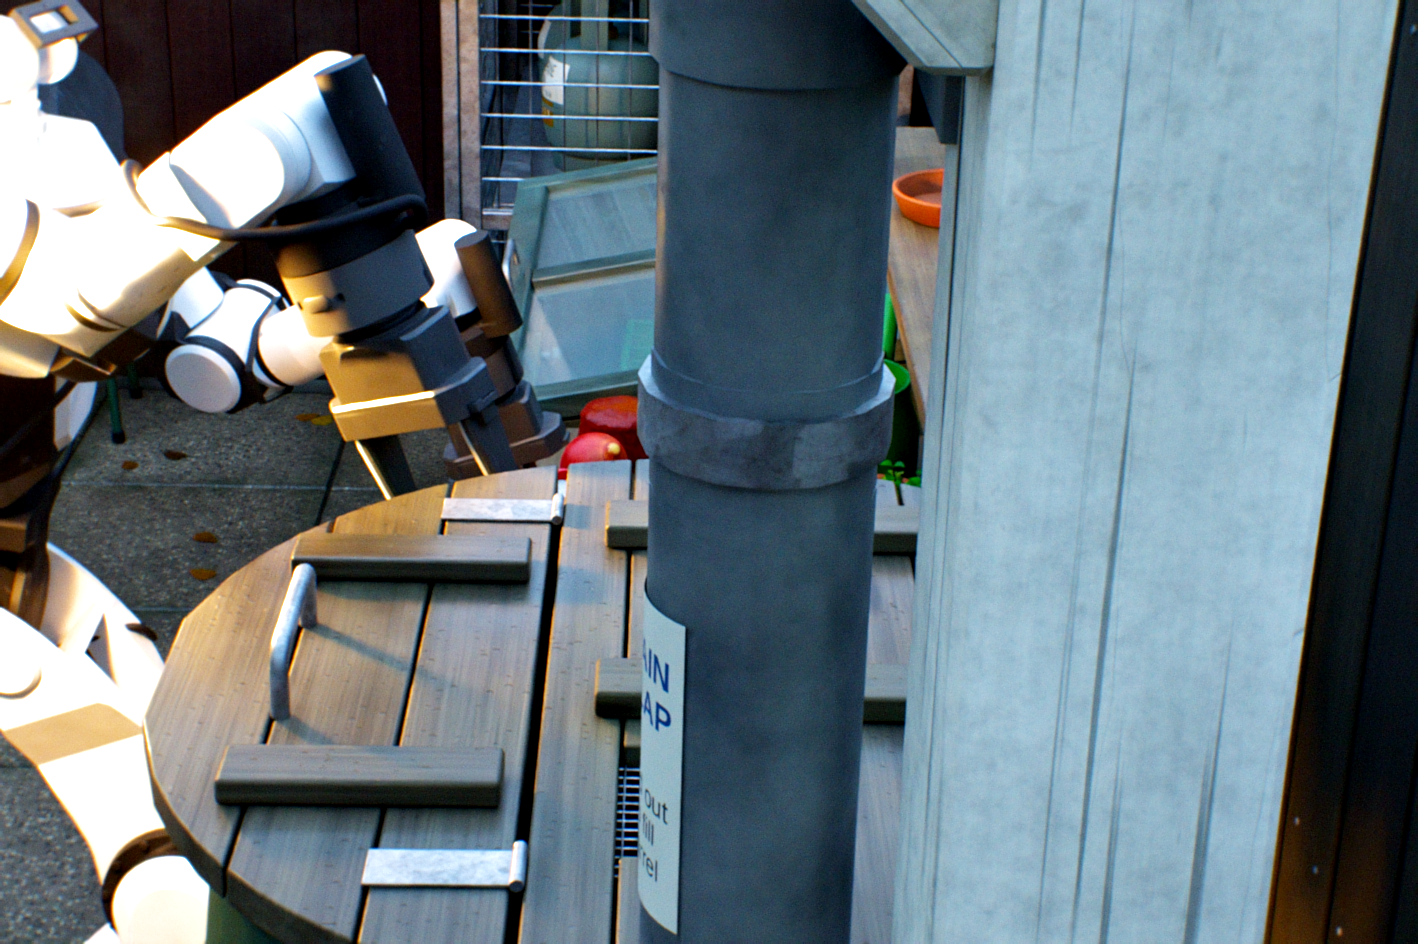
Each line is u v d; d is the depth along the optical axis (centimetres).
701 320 75.5
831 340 75.4
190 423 478.8
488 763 117.4
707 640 79.5
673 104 73.9
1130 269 61.1
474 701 126.0
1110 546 64.2
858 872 112.3
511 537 140.7
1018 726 66.3
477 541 140.1
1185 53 58.9
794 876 82.9
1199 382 62.3
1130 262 61.0
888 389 78.6
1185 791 67.2
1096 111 59.5
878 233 75.4
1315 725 174.5
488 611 135.3
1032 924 68.9
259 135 145.2
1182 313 61.6
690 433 76.5
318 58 153.7
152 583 414.8
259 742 121.7
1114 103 59.4
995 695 65.9
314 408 487.6
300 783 115.7
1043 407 62.6
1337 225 60.7
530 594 137.3
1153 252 60.9
